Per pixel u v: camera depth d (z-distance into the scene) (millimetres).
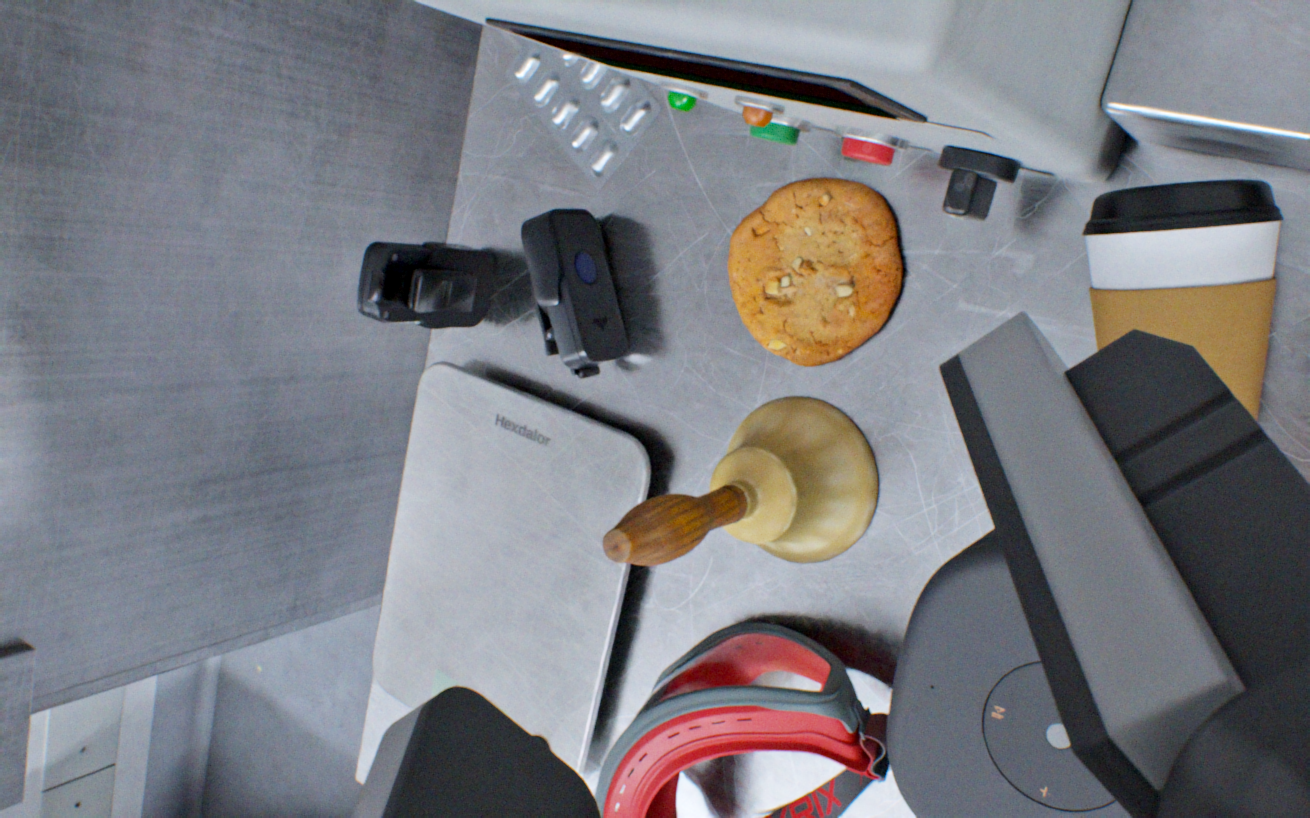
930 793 325
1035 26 269
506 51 580
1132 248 363
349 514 947
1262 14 325
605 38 290
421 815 81
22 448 677
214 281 757
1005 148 347
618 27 265
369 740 692
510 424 578
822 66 241
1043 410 59
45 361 672
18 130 616
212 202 736
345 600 978
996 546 312
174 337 744
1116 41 348
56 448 697
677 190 529
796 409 494
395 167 865
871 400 484
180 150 704
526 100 575
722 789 546
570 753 576
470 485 599
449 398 602
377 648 654
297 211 798
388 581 643
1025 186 439
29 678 719
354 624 1894
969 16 227
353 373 898
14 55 602
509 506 585
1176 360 61
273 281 800
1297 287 390
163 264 720
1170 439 56
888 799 497
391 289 537
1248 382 365
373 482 960
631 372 554
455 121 905
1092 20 314
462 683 616
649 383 549
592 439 549
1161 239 355
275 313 810
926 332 467
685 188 527
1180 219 351
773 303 495
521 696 592
